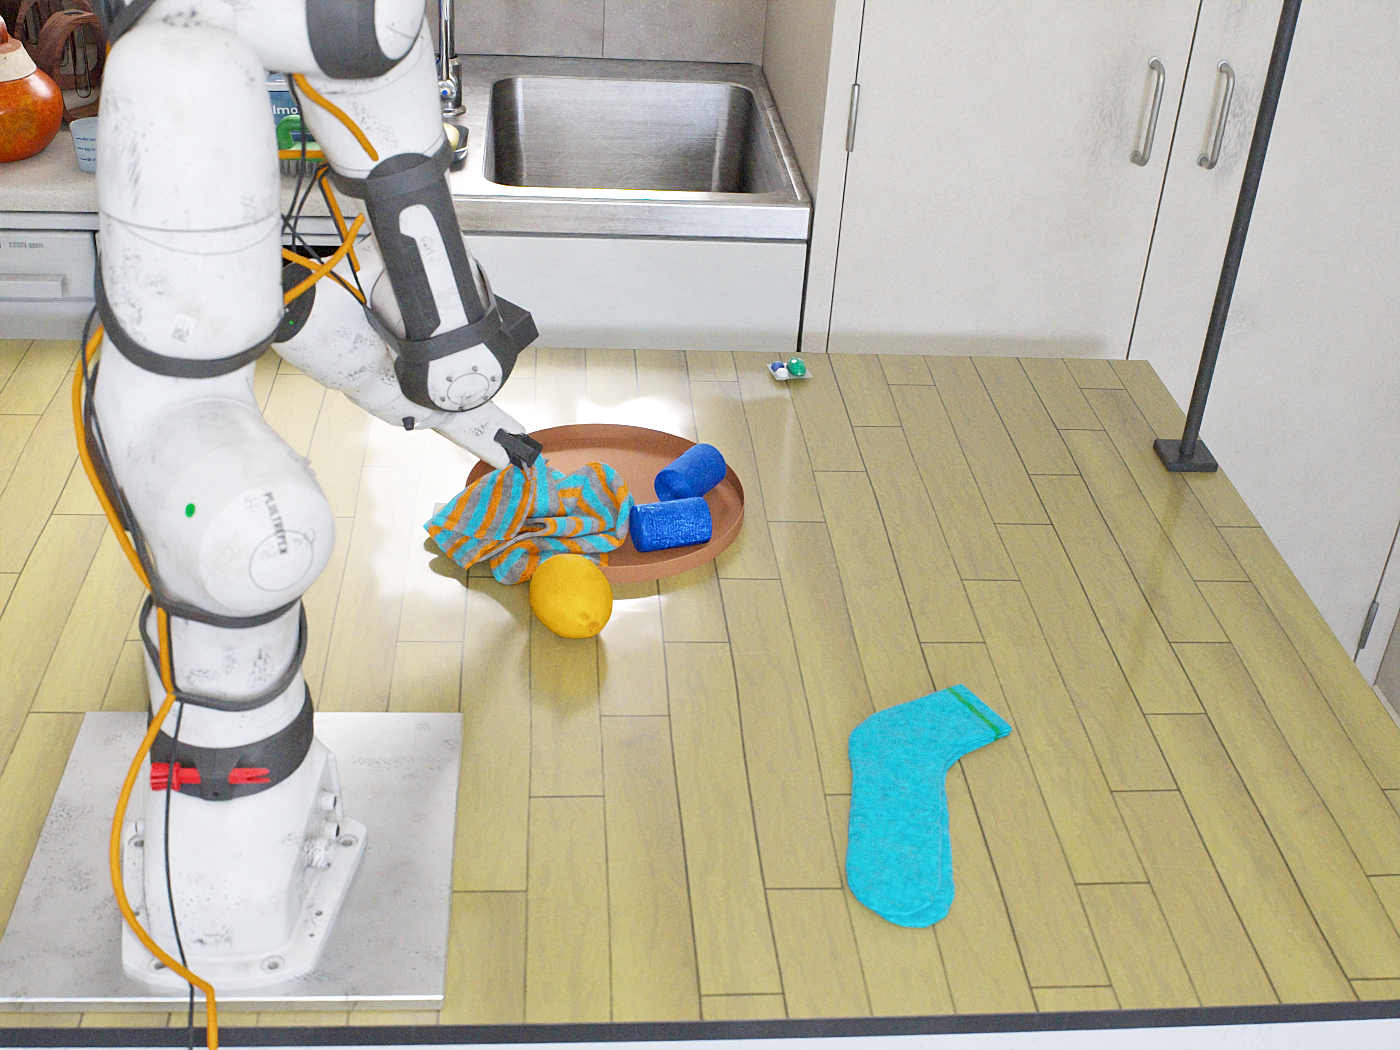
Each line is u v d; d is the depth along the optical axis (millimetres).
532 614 1588
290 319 1329
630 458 1856
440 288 1246
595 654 1540
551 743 1426
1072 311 2283
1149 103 2130
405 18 990
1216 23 2080
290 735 1184
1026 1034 1225
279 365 2003
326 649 1520
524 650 1538
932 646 1583
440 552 1671
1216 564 1741
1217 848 1359
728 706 1485
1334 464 2454
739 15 2660
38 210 2083
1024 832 1363
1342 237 2254
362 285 1342
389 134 1163
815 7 2182
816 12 2174
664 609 1609
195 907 1143
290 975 1161
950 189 2173
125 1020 1138
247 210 978
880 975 1219
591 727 1448
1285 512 2493
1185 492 1870
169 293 981
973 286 2251
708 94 2621
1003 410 2016
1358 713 1530
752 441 1910
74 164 2138
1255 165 1735
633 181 2681
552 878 1285
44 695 1437
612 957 1219
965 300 2261
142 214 958
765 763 1420
